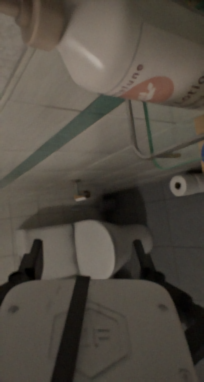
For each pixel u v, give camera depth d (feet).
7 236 6.061
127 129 1.996
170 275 5.669
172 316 0.475
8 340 0.418
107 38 0.475
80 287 0.513
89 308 0.475
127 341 0.422
